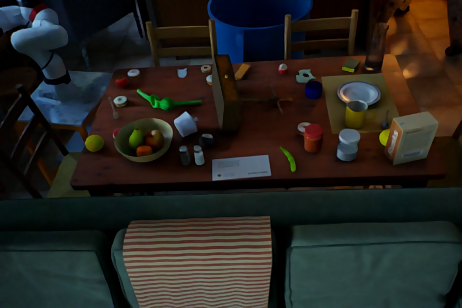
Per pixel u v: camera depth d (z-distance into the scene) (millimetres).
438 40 3431
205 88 1946
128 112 1862
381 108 1738
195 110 1835
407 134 1409
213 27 2157
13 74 2732
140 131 1616
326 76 1935
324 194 1386
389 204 1337
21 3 2135
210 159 1609
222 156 1616
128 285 1291
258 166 1559
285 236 1234
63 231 1282
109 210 1409
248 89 1914
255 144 1649
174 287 1254
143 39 3845
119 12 3511
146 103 1899
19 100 1840
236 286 1247
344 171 1511
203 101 1877
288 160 1572
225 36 2382
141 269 1217
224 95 1608
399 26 3639
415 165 1505
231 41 2373
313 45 2217
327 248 1168
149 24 2172
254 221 1222
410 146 1457
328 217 1322
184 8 3142
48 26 1960
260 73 1997
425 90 2987
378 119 1691
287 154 1585
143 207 1407
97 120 1838
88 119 2108
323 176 1502
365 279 1229
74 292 1330
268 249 1161
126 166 1619
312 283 1256
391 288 1241
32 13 2133
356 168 1517
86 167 1633
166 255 1186
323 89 1867
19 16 2189
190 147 1667
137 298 1292
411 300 1265
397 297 1260
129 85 2012
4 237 1269
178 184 1546
